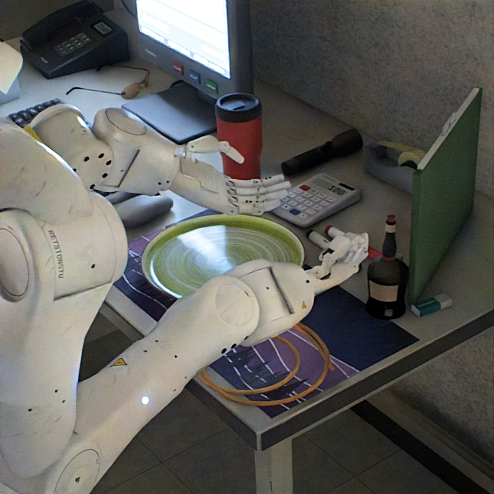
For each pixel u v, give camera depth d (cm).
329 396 158.6
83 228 104.8
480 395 226.3
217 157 218.7
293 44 234.6
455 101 201.2
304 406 156.7
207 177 156.9
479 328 173.9
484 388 224.4
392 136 219.2
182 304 135.6
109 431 121.4
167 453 258.2
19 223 102.2
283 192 158.8
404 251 188.4
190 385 164.4
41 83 251.1
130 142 148.3
